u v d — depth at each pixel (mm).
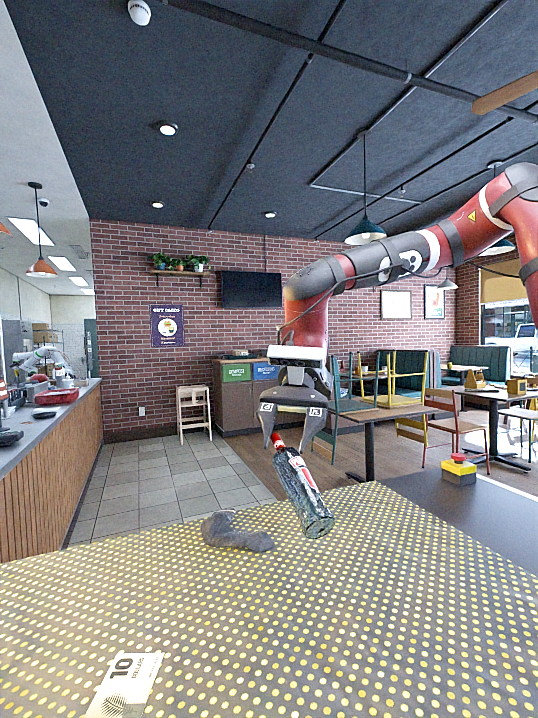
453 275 6854
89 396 3498
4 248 5624
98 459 3962
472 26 1854
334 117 2552
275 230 5109
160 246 4727
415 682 442
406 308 6415
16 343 6124
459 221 694
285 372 602
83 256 6201
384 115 2520
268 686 442
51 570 686
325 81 2196
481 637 504
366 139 2848
